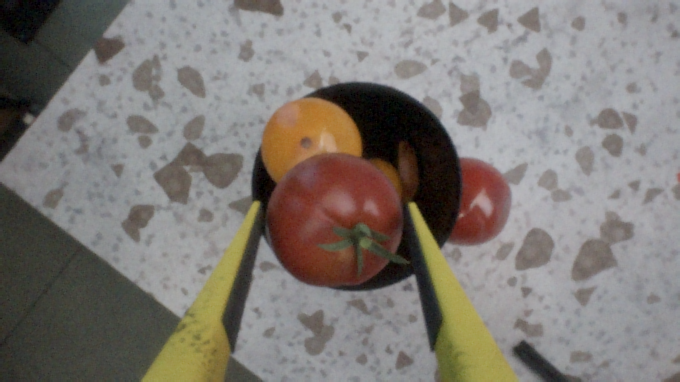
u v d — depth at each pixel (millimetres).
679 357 477
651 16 412
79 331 1309
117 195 412
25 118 1069
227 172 414
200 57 395
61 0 1151
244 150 412
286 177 181
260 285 436
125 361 1334
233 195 419
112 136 403
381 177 182
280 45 398
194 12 389
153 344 1330
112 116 400
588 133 428
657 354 475
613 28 412
